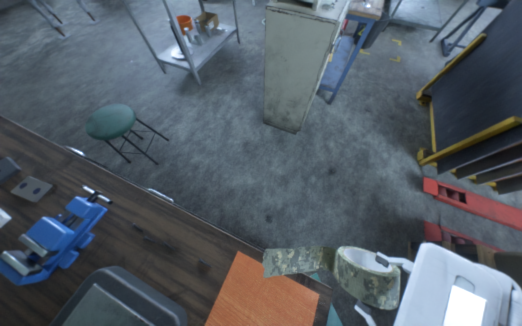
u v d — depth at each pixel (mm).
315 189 1384
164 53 1946
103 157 1505
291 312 405
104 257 458
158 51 2318
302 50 950
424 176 1453
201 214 1277
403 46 2458
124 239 479
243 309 407
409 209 1315
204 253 465
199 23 2122
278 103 1385
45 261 421
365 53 2356
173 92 1925
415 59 2302
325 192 1373
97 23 2674
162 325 356
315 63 981
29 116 1725
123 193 544
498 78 1155
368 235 1220
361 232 1230
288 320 398
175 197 1338
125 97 1876
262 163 1495
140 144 1576
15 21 2673
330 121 1743
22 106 1791
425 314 203
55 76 2035
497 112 1080
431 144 1618
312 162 1506
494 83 1171
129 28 2611
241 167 1473
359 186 1402
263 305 411
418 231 1238
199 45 2032
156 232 489
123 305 365
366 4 1155
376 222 1265
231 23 2729
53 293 419
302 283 435
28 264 402
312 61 978
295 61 1022
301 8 829
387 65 2227
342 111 1813
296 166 1485
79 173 576
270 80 1222
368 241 1201
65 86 1951
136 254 462
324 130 1684
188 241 479
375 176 1448
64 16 2774
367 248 1180
